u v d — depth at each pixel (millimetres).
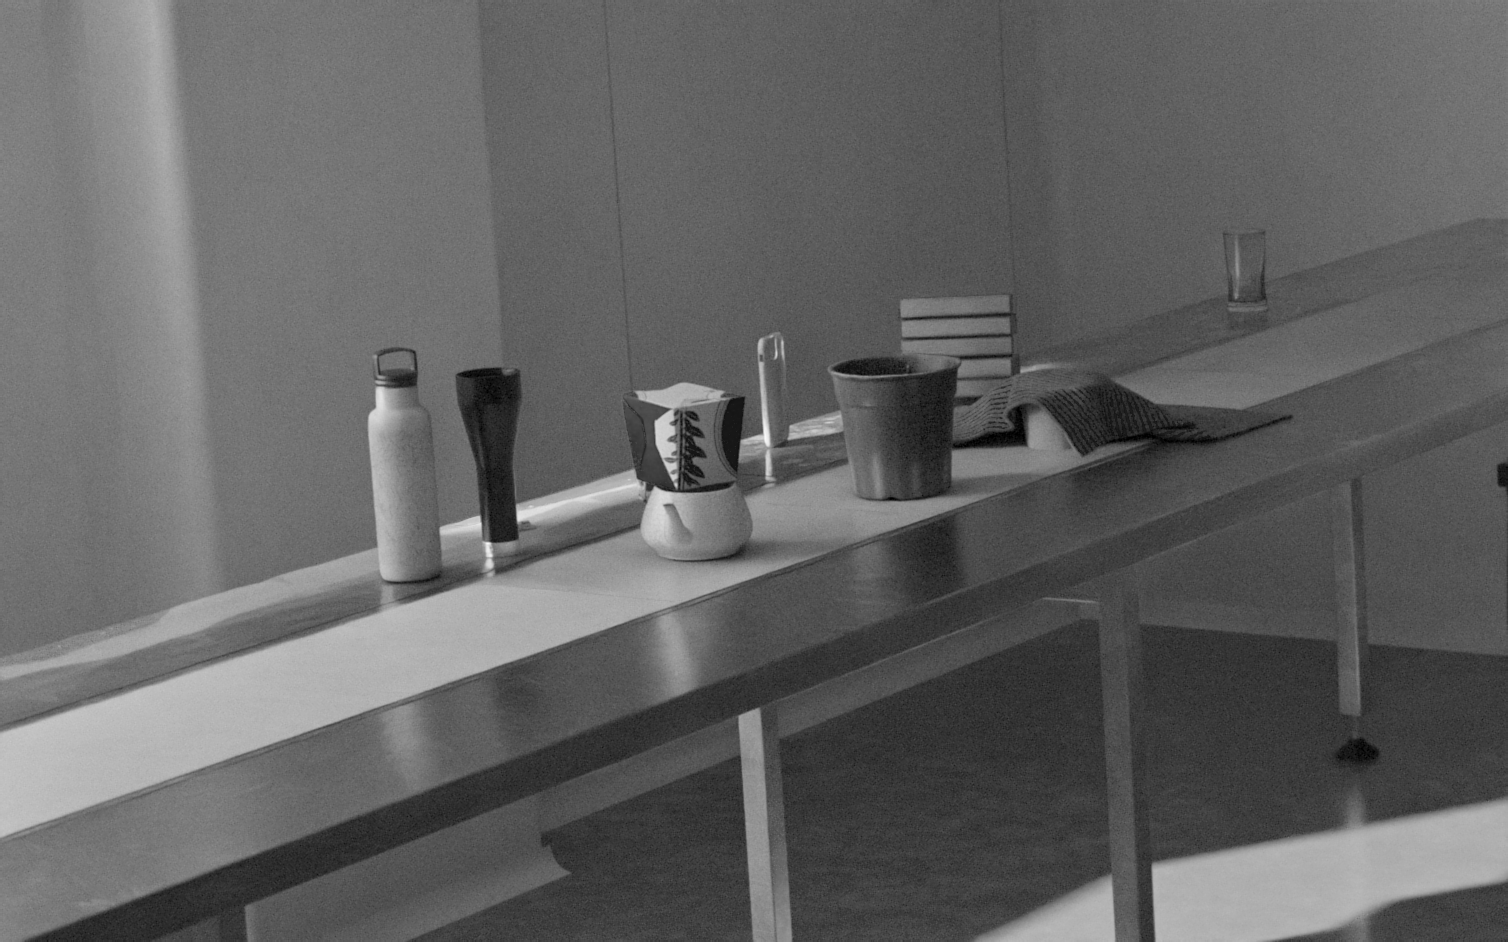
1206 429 5623
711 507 4984
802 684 4530
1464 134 7504
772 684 4487
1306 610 7868
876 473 5286
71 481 6018
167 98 5876
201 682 4549
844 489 5386
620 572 4971
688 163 7119
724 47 7181
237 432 6006
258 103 6003
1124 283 7970
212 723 4361
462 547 5184
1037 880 6393
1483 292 6644
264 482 6056
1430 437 5642
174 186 5897
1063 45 7953
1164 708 7382
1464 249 7134
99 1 5909
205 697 4478
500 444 5079
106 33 5912
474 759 4150
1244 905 6196
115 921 3725
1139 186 7913
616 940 6229
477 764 4130
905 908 6293
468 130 6369
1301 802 6726
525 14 6759
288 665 4602
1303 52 7661
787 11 7319
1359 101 7613
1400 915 6098
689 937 6220
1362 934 6021
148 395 5992
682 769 7162
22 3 5893
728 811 6898
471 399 5062
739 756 7245
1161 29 7824
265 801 4043
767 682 4480
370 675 4529
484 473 5092
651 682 4422
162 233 5919
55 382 5982
